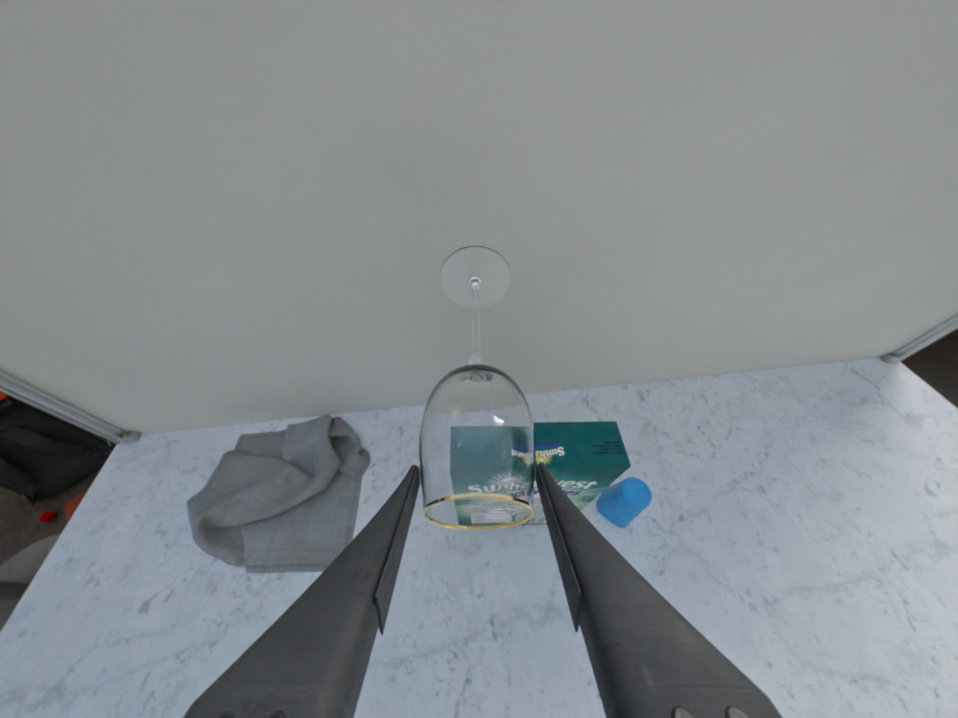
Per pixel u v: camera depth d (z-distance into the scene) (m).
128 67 0.256
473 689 0.440
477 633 0.477
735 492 0.609
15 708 0.425
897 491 0.613
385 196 0.358
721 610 0.497
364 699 0.433
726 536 0.562
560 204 0.392
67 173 0.305
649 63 0.295
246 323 0.476
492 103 0.304
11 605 0.886
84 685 0.439
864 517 0.583
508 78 0.291
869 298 0.622
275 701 0.075
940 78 0.335
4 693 0.434
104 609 0.491
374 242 0.400
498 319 0.537
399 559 0.129
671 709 0.073
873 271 0.561
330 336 0.519
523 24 0.265
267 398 0.632
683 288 0.535
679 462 0.646
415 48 0.268
